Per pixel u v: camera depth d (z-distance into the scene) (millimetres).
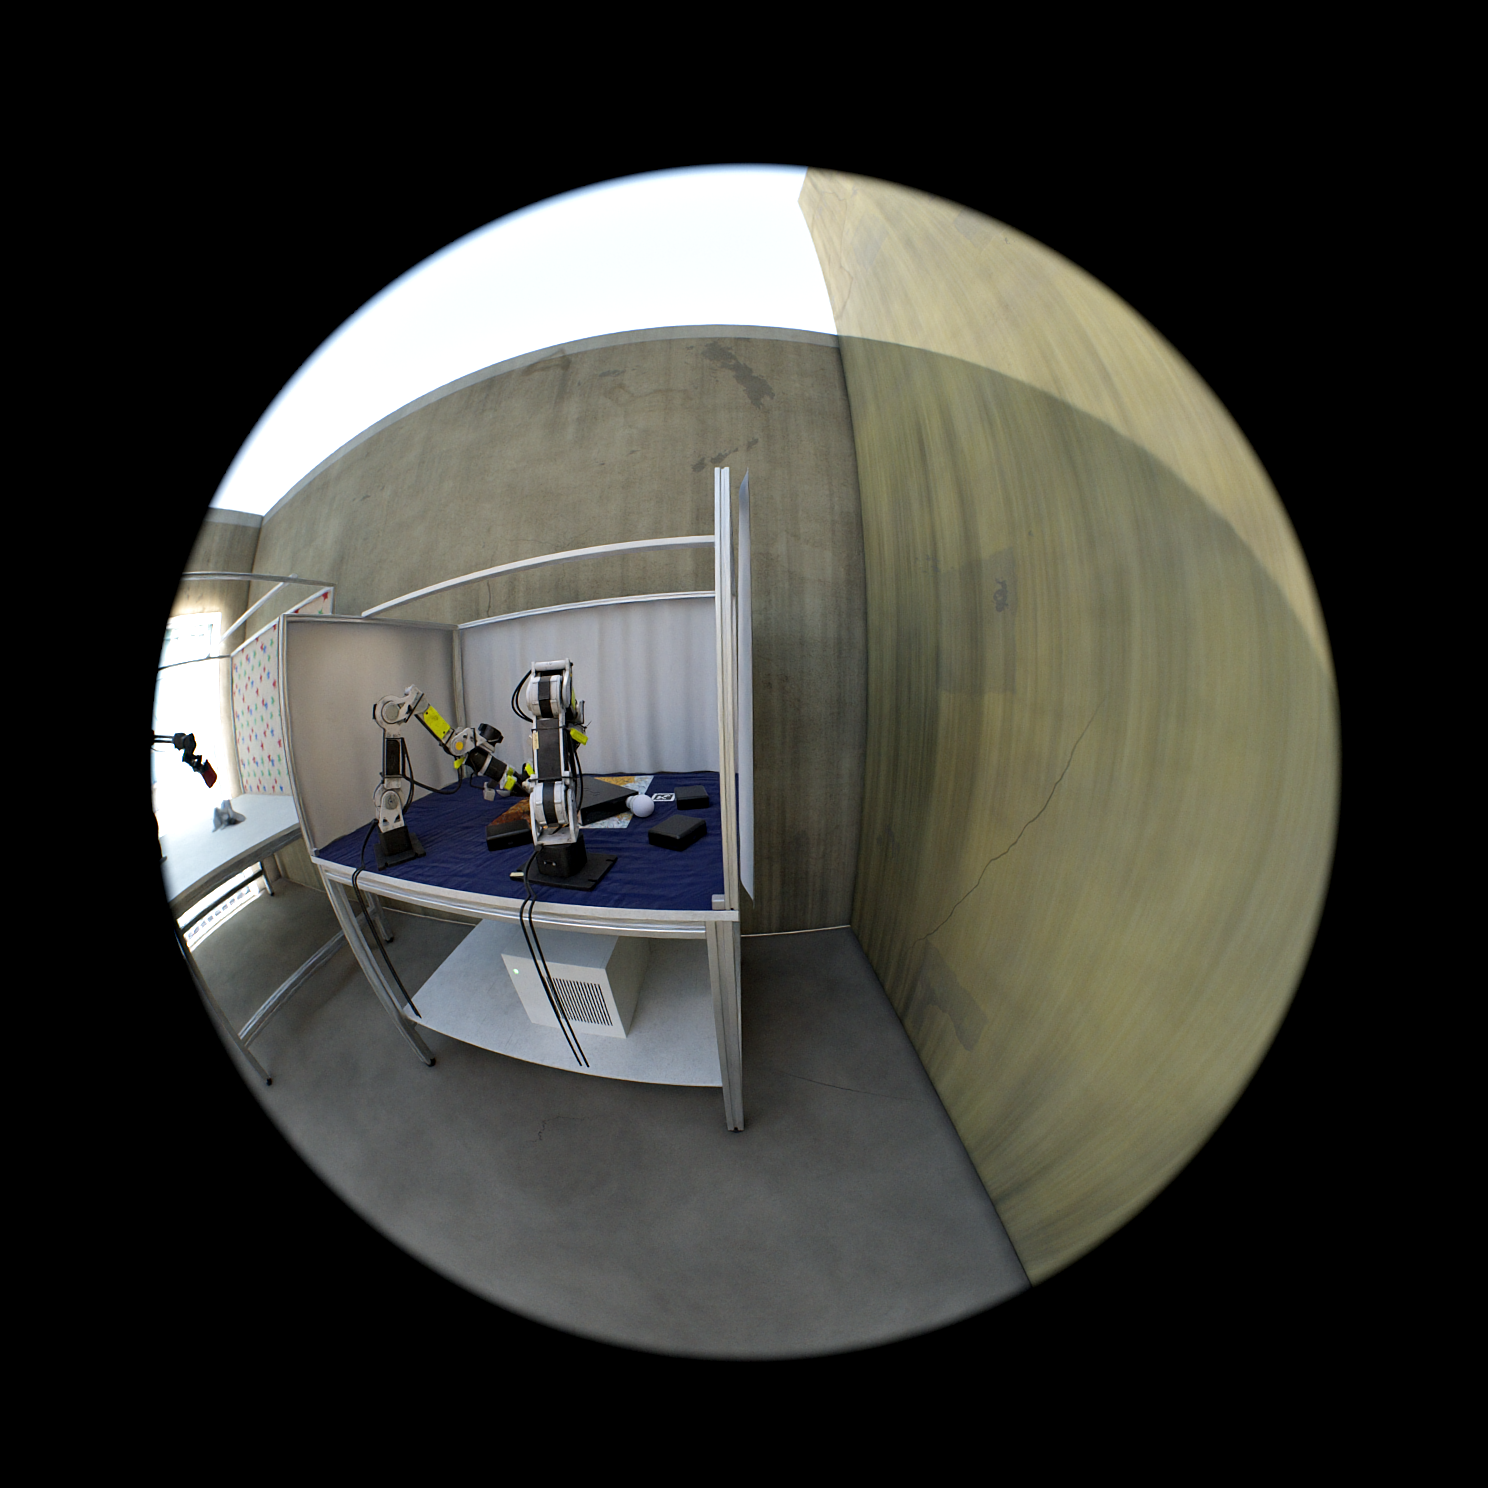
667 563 1337
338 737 683
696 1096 880
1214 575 180
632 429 1177
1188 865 265
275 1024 430
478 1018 828
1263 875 130
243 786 1028
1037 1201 253
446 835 776
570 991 829
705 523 1312
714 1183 586
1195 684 255
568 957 836
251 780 1038
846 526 1352
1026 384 361
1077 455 342
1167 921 284
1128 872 378
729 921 573
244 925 759
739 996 1064
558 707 643
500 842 724
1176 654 280
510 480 1170
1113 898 401
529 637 1273
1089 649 452
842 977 1407
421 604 1246
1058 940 512
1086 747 482
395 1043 762
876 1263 298
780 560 1369
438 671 1159
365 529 1084
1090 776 474
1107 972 378
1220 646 201
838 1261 326
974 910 801
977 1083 636
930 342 555
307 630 520
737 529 1328
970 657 809
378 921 1257
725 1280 288
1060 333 199
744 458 1255
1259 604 117
